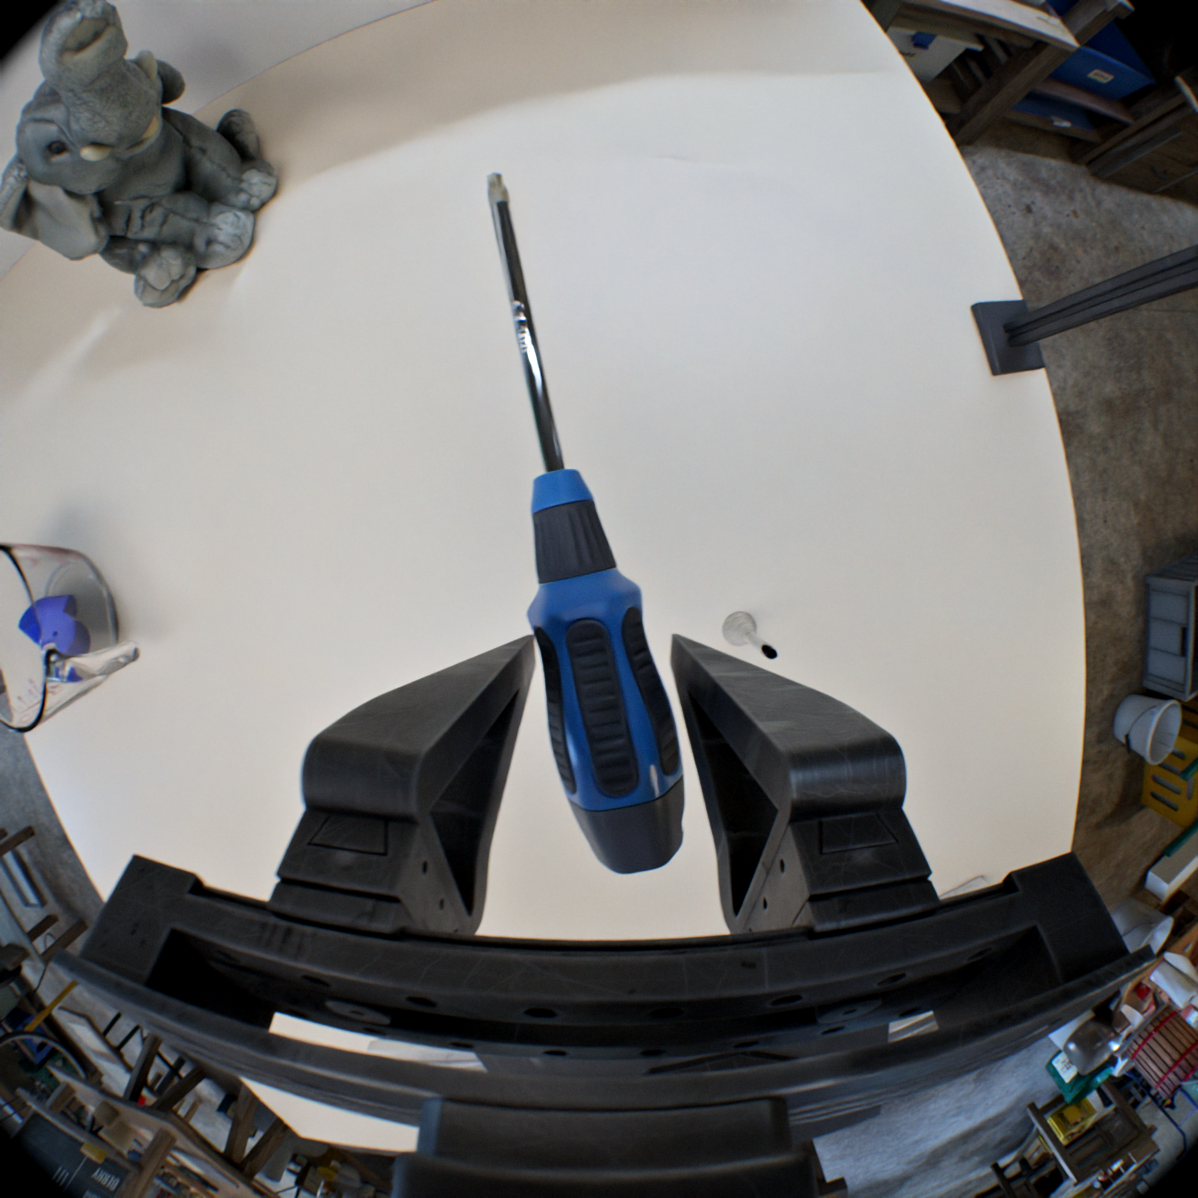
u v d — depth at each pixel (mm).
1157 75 465
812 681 361
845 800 69
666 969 53
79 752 366
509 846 376
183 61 211
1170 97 456
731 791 107
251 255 309
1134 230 1018
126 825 377
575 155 306
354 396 329
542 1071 364
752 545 347
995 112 811
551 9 279
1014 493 343
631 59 290
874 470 341
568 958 54
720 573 349
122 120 125
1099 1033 1163
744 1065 356
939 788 377
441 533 343
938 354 328
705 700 112
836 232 315
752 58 289
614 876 381
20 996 1378
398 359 326
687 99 297
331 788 68
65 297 301
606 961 54
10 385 310
